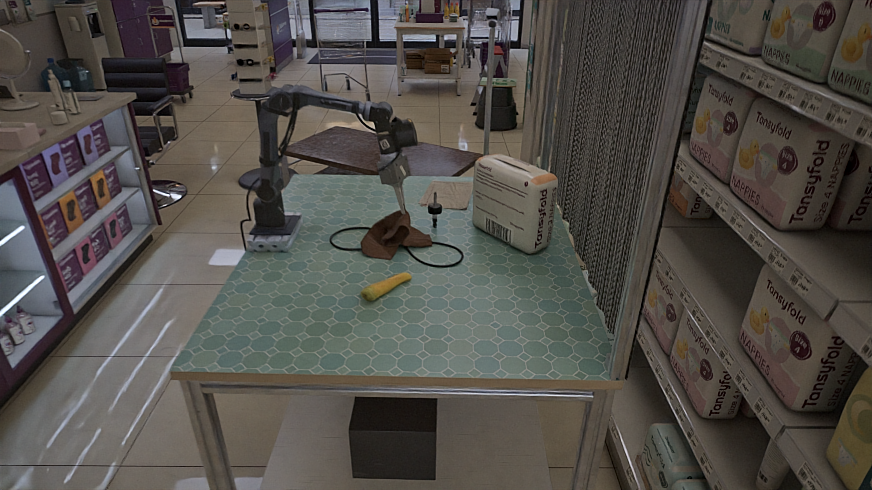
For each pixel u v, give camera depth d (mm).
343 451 1824
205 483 1987
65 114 2590
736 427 1572
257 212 1722
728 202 1388
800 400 1168
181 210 3914
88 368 2502
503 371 1250
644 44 1153
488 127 2088
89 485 1975
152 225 3454
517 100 6514
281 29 7791
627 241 1258
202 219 3795
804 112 1094
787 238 1220
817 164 1155
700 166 1593
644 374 2217
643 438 1936
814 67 1113
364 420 1668
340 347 1318
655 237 1057
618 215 1322
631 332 1163
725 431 1559
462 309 1453
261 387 1280
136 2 7299
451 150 3720
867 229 1236
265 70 3990
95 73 6689
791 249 1178
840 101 1009
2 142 2292
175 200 4023
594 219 1559
